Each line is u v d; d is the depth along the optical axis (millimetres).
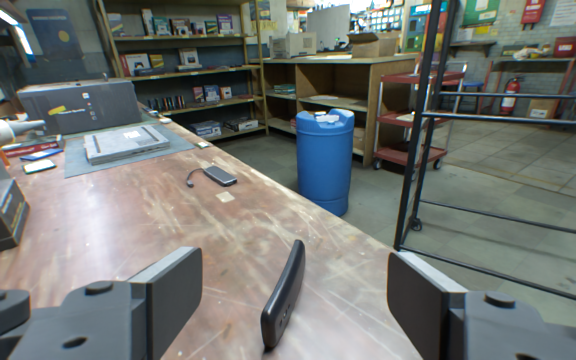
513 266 1374
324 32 7113
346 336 295
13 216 493
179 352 289
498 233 1608
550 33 3286
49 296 369
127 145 894
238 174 699
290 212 524
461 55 4097
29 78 2514
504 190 2047
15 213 507
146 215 544
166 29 2801
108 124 1247
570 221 1671
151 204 583
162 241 465
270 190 610
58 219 549
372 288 351
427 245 1550
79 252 451
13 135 674
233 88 3640
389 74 2329
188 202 582
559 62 3298
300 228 475
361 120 2922
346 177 1732
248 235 466
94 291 58
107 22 2378
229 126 3492
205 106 3103
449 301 65
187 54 3107
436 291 68
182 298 87
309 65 3012
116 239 477
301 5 7840
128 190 652
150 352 69
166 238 472
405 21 4625
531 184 2105
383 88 2346
